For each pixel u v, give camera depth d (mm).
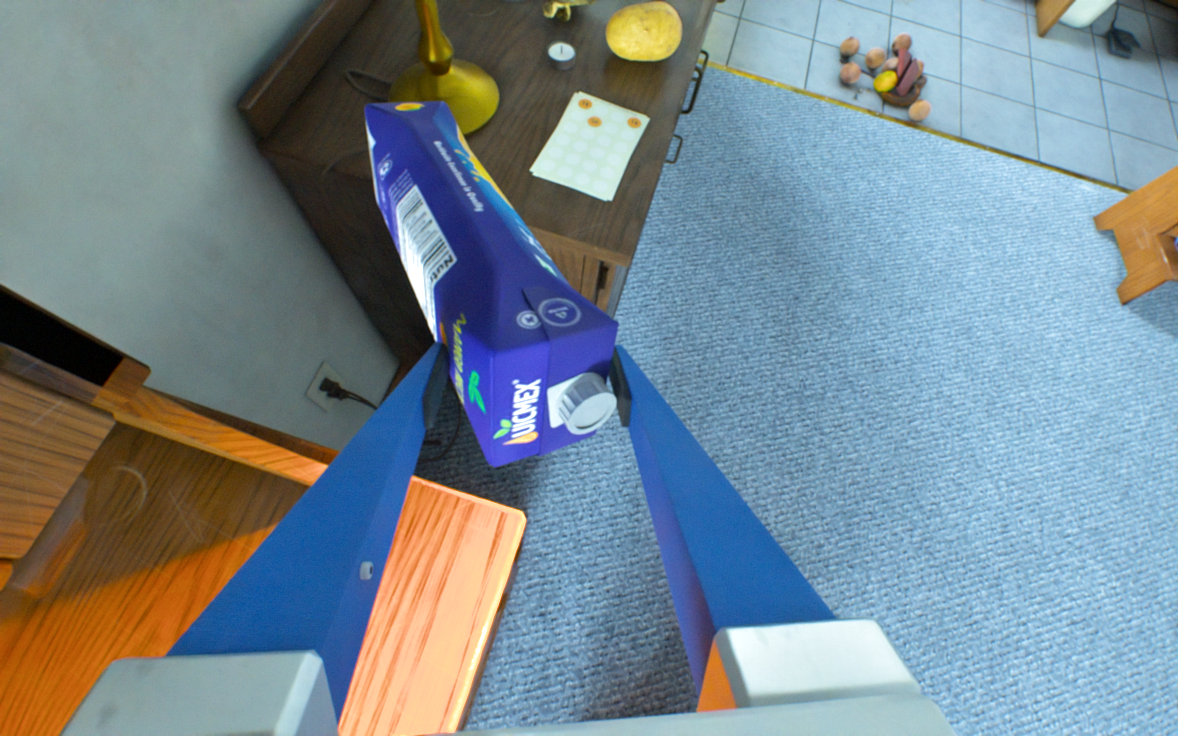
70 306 513
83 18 449
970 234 1831
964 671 1272
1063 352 1673
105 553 456
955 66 2194
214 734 55
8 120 419
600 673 1197
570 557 1291
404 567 477
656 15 709
